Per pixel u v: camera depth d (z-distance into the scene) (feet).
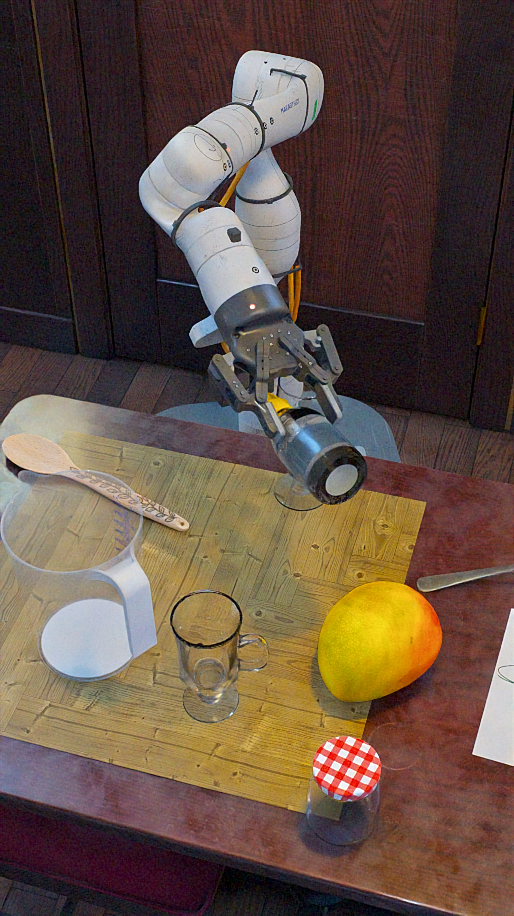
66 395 9.055
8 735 4.562
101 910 6.300
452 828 4.288
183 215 4.455
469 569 5.105
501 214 7.613
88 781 4.429
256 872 4.260
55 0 7.446
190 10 7.328
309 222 8.088
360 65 7.265
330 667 4.479
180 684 4.714
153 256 8.585
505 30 6.854
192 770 4.452
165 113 7.840
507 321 8.091
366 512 5.329
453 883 4.147
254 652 4.815
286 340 4.319
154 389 9.092
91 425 5.733
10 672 4.759
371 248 8.090
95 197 8.372
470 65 7.043
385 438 7.282
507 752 4.496
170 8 7.354
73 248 8.683
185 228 4.446
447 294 8.122
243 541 5.219
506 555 5.157
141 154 8.050
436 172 7.593
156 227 8.454
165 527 5.278
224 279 4.329
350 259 8.192
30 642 4.859
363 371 8.749
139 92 7.749
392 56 7.174
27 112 8.055
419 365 8.579
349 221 7.999
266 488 5.434
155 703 4.654
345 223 8.017
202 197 4.551
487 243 7.784
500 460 8.544
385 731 4.564
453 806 4.347
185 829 4.294
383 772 4.444
